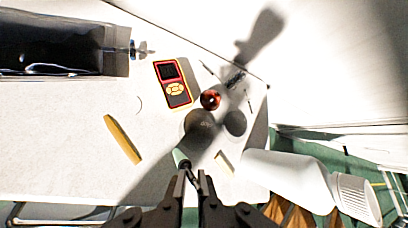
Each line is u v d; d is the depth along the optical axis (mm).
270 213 839
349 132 774
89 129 167
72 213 290
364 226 1641
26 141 131
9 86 138
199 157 234
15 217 118
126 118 197
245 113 333
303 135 1191
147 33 272
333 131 832
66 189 135
